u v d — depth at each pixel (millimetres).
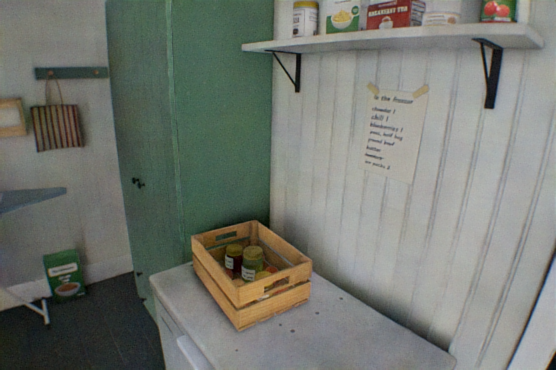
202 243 1122
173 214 1267
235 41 1189
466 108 785
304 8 982
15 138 1841
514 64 678
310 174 1275
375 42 797
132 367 1670
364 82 1007
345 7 883
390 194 1009
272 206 1518
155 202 1427
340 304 1025
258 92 1318
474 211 815
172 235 1325
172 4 1003
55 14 1803
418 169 920
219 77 1186
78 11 1884
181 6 1023
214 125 1224
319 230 1294
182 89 1105
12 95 1770
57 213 2119
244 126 1316
